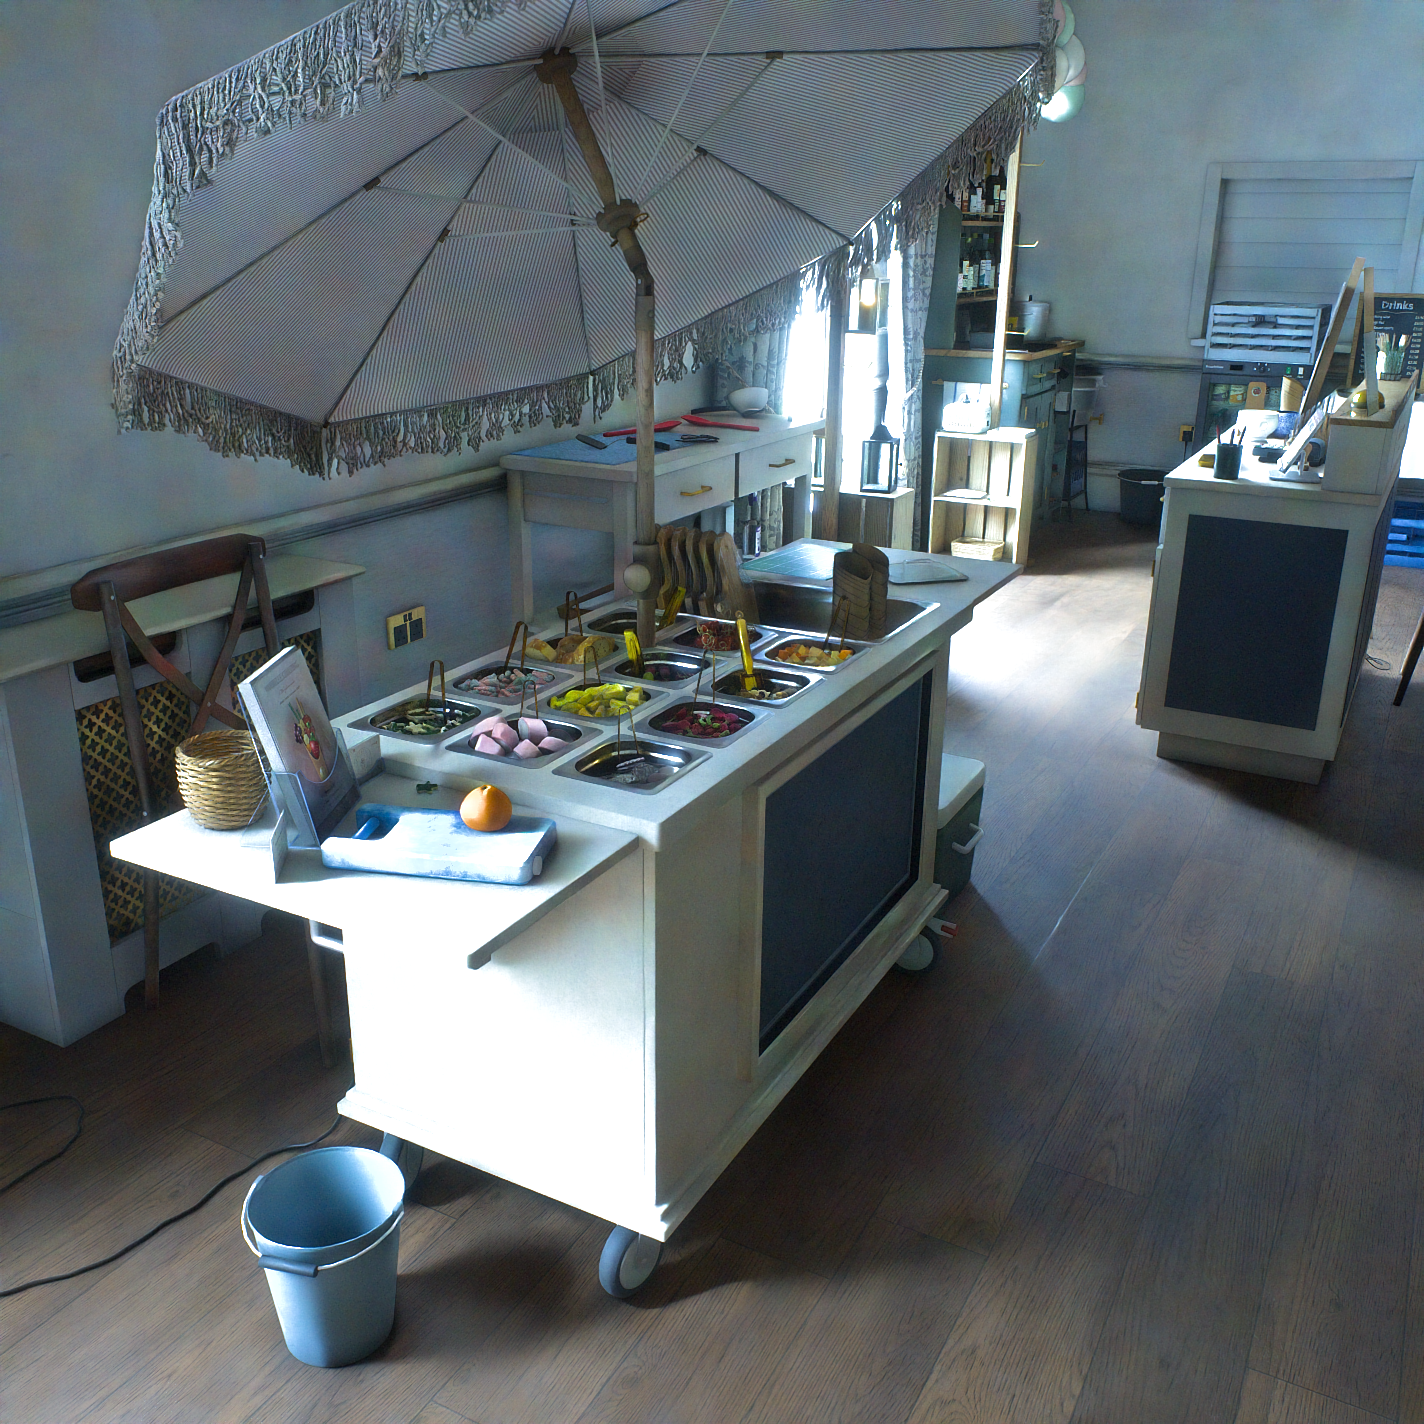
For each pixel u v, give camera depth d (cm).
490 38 191.2
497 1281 204.2
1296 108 668.9
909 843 265.5
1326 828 362.1
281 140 180.7
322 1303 182.7
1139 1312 199.6
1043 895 324.2
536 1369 188.6
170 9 268.5
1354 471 359.8
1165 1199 222.9
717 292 284.7
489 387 282.6
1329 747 382.9
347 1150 197.6
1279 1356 192.0
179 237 162.4
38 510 261.6
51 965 254.8
